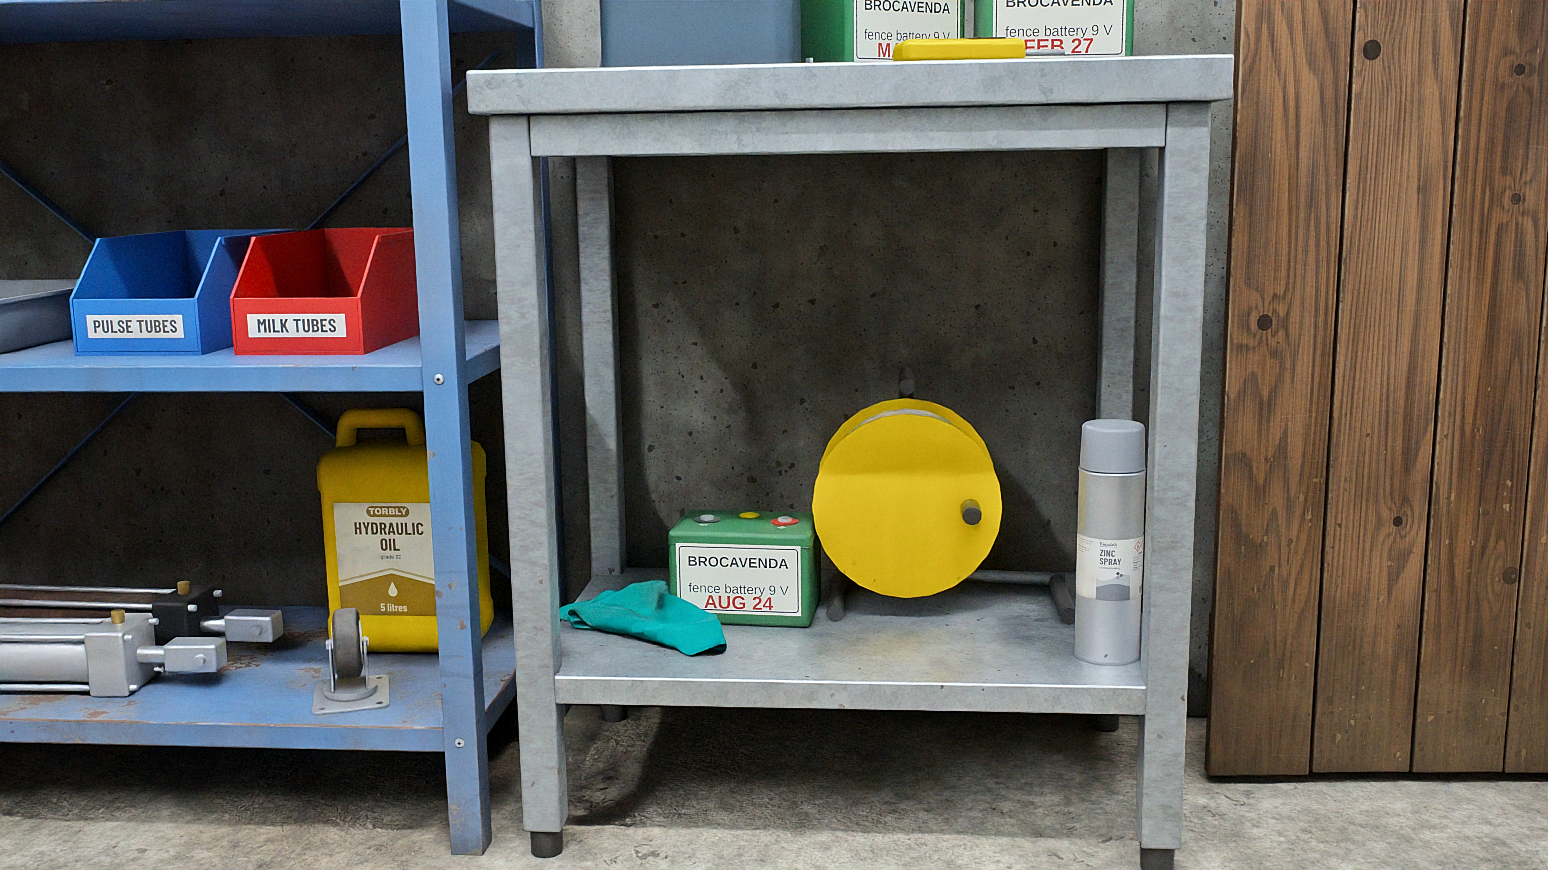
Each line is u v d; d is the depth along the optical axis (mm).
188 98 1817
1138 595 1468
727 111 1341
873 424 1584
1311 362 1557
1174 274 1332
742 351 1814
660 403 1835
